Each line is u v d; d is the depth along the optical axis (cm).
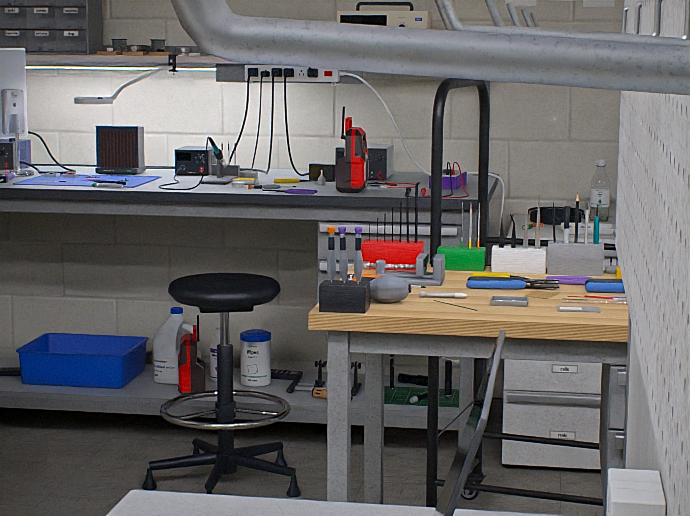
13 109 462.9
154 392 469.8
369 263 290.0
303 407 454.9
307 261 498.5
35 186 436.4
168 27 492.8
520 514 144.8
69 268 513.1
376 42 10.2
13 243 515.0
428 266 306.4
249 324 505.6
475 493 416.3
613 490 92.9
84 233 510.1
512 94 477.6
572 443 404.1
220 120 495.3
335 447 262.0
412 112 484.0
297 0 484.1
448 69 10.2
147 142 500.8
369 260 301.8
